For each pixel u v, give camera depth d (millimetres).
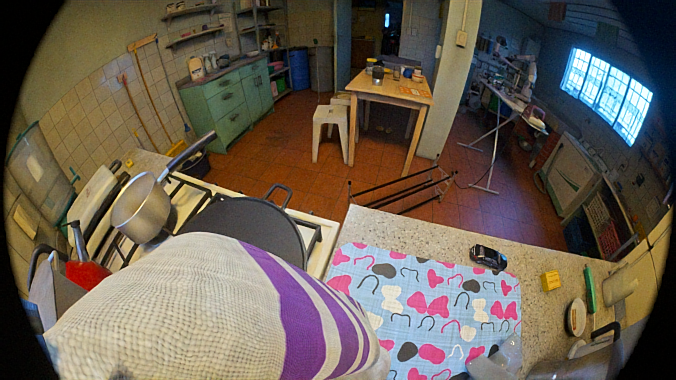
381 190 1535
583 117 925
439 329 190
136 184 270
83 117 436
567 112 1251
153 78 1004
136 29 547
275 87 2616
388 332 196
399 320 205
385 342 187
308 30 2588
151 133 1213
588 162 774
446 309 208
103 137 699
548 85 1575
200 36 1264
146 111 1076
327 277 249
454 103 1317
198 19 1106
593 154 795
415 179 1623
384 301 224
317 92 3059
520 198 1464
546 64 1464
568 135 1085
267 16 1999
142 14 498
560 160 1263
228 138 1827
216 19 1315
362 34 3998
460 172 1701
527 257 240
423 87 1264
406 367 161
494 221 1299
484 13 1655
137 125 1028
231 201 312
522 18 1275
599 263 158
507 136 2380
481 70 2523
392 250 276
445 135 1566
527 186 1587
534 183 1626
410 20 2025
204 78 1292
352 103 1268
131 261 247
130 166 438
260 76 1921
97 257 202
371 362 65
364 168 1710
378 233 297
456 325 190
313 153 1692
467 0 646
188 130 1579
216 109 1534
